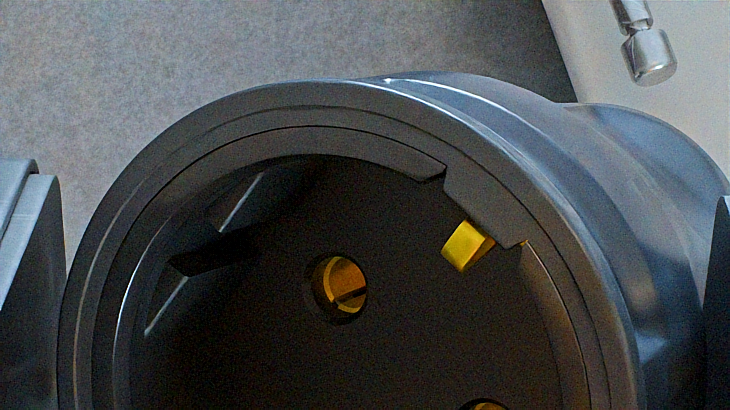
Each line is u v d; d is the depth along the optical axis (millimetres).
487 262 149
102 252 145
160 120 560
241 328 160
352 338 155
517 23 562
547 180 129
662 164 188
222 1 574
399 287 152
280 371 159
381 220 152
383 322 154
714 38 422
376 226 153
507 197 129
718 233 146
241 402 161
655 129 192
